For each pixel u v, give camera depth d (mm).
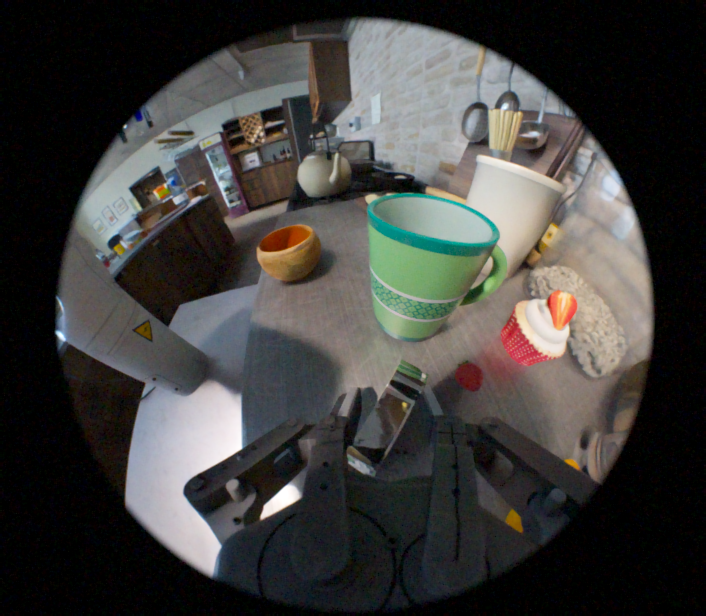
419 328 132
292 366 151
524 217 128
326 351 159
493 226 83
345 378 142
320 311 189
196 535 74
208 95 1145
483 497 71
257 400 132
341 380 141
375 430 89
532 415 99
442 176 497
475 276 89
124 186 1703
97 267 70
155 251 840
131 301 115
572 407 90
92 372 310
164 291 936
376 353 155
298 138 1958
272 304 201
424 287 94
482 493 73
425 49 193
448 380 133
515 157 198
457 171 350
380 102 597
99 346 73
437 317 118
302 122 1754
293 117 1654
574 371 111
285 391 137
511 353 134
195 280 1333
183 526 76
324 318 183
